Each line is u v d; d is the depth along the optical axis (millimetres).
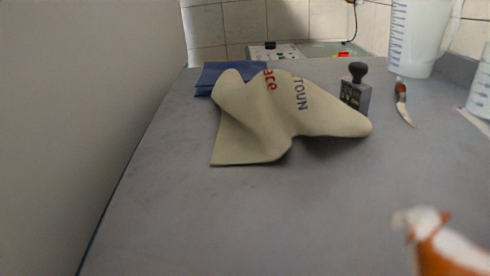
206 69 576
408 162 272
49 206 260
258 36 1124
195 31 1105
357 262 181
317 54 875
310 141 329
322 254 193
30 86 242
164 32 777
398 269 168
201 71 620
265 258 196
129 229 231
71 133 321
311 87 317
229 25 1093
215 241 215
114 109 454
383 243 190
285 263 190
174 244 214
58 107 294
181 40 999
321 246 199
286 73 332
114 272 189
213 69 574
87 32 359
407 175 254
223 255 202
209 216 240
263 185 270
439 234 113
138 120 564
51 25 273
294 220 226
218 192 267
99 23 394
